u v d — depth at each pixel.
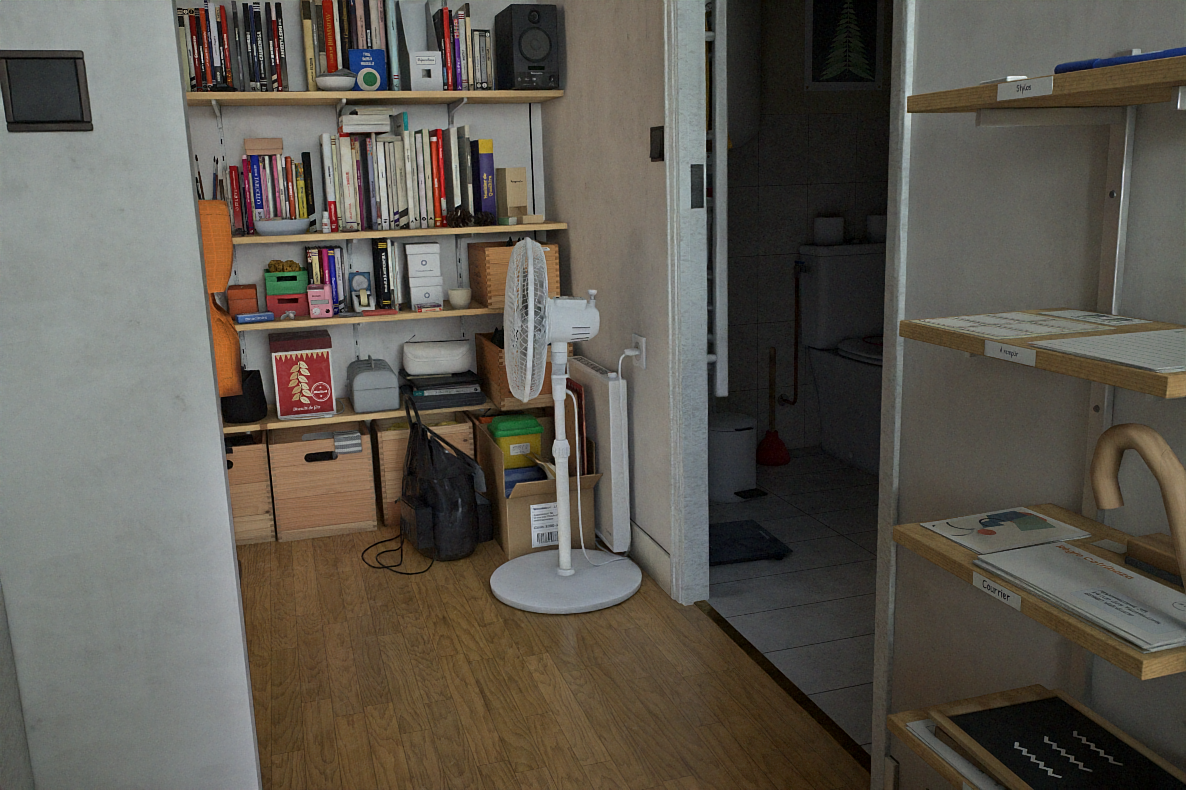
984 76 1.303
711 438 3.273
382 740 1.953
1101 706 1.208
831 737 1.911
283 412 3.081
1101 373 0.855
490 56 3.067
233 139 3.122
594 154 2.875
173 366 1.134
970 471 1.402
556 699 2.086
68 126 1.050
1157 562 1.006
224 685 1.219
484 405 3.208
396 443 3.135
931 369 1.465
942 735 1.158
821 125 3.694
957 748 1.136
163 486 1.155
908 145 1.462
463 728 1.986
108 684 1.179
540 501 2.842
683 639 2.337
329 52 2.996
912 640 1.574
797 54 3.614
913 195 1.469
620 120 2.640
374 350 3.371
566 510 2.620
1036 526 1.154
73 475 1.125
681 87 2.264
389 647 2.345
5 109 1.031
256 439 3.259
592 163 2.900
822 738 1.911
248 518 3.045
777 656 2.240
